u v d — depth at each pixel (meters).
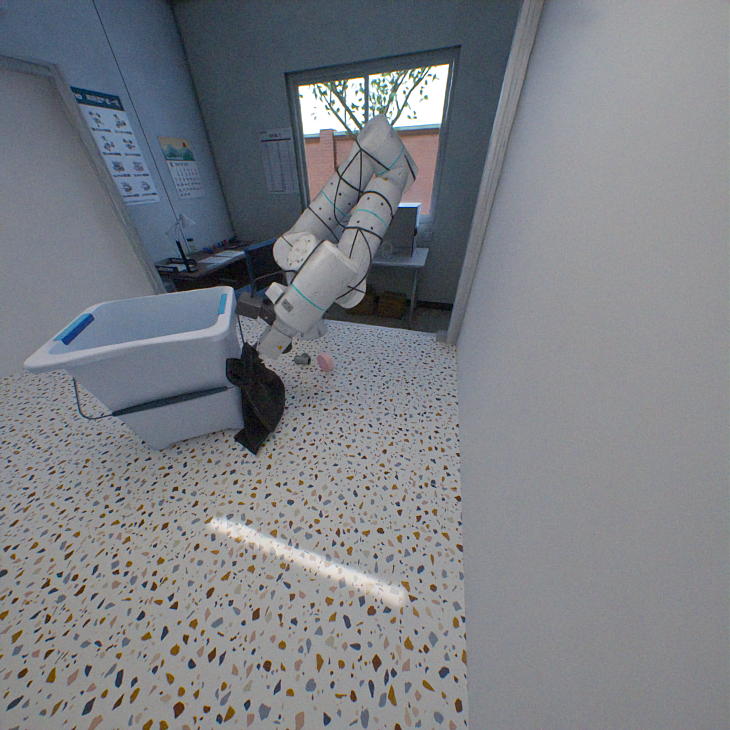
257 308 0.537
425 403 0.773
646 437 0.148
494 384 0.446
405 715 0.333
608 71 0.248
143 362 0.504
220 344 0.544
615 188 0.210
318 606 0.419
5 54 0.810
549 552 0.219
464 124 2.258
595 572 0.168
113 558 0.480
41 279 0.987
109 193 1.123
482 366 0.549
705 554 0.111
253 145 2.886
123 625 0.407
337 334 1.115
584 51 0.306
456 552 0.472
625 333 0.175
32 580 0.457
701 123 0.145
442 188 2.565
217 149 3.033
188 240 2.866
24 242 0.932
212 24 2.413
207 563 0.469
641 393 0.155
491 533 0.353
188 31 2.498
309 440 0.678
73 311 1.091
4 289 0.905
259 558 0.473
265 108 2.654
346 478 0.592
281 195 3.099
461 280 0.882
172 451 0.663
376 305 3.434
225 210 3.391
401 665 0.366
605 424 0.180
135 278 1.299
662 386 0.143
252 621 0.407
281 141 2.772
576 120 0.298
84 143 1.023
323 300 0.544
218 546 0.490
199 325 0.729
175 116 2.613
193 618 0.411
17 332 0.949
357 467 0.613
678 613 0.118
